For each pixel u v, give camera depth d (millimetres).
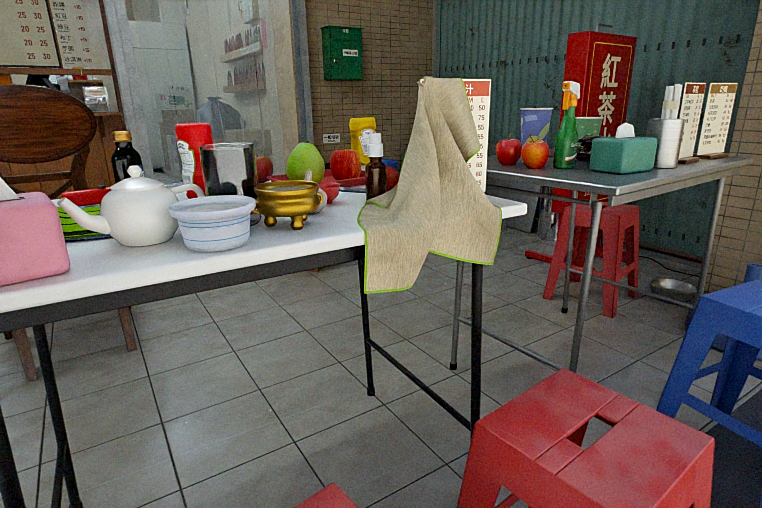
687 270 2508
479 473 700
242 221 604
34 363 1714
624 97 2498
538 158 1238
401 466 1195
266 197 671
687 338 1152
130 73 2772
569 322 1949
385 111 3945
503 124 3576
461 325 1941
